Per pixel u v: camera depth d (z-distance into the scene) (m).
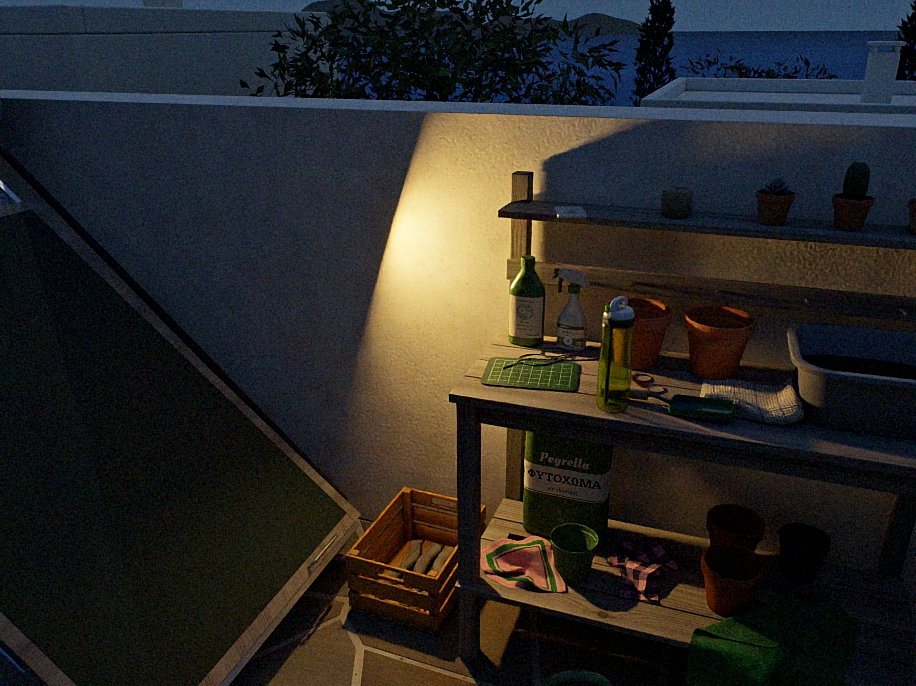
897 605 2.014
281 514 2.333
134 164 2.614
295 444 2.632
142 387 2.321
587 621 1.980
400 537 2.651
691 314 1.990
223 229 2.581
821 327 1.882
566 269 2.071
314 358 2.639
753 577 1.982
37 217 2.506
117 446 2.136
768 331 2.072
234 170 2.483
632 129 2.010
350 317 2.528
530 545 2.164
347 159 2.328
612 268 2.161
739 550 2.022
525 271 2.085
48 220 2.528
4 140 2.779
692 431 1.698
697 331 1.895
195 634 1.924
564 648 2.228
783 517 2.246
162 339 2.496
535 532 2.296
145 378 2.350
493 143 2.153
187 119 2.476
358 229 2.400
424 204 2.292
